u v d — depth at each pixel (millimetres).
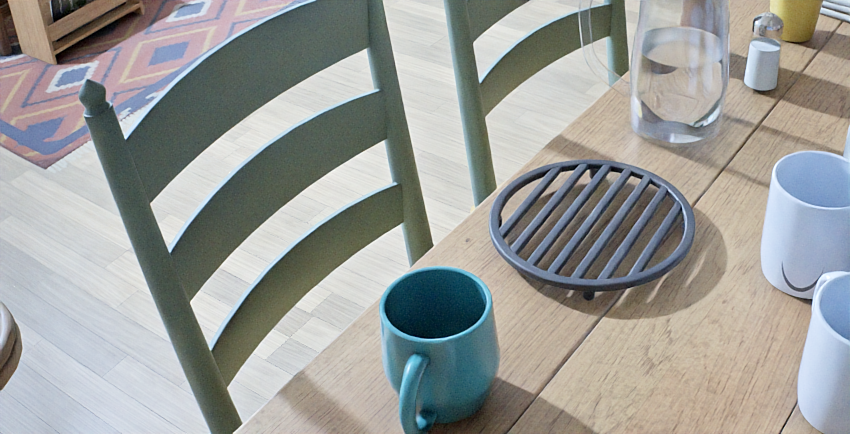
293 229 2080
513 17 2866
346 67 2622
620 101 1061
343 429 703
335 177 2229
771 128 1029
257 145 2325
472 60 1276
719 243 879
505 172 2258
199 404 930
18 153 2283
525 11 2898
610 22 1542
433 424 687
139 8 2860
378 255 2021
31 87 2538
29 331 1807
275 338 1826
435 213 2135
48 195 2155
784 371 760
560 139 1001
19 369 1727
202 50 2689
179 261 866
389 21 2836
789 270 810
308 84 2551
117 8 2821
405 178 1142
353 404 722
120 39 2749
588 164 938
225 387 941
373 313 798
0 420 1626
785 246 800
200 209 893
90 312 1858
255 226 979
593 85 2570
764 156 988
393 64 1071
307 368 748
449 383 671
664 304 816
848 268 813
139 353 1778
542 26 1433
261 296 995
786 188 839
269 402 719
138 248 819
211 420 939
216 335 940
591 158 976
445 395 677
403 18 2852
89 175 2220
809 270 802
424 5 2921
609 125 1024
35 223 2073
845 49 1175
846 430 695
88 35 2709
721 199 930
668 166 969
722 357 771
